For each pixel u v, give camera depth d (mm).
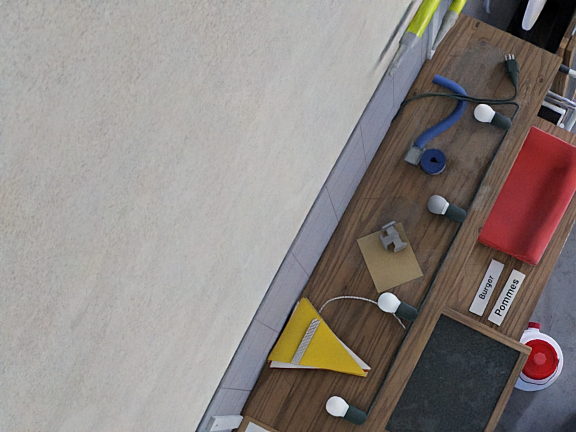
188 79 725
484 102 1836
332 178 1510
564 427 3111
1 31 433
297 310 1716
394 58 1436
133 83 627
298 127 1158
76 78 541
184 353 1126
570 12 2601
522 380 2862
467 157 1816
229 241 1094
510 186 2210
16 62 462
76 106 559
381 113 1667
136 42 599
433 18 1655
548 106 2668
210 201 945
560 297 3214
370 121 1598
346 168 1591
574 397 3135
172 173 795
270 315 1546
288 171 1219
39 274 618
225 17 735
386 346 1728
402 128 1827
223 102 837
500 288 2163
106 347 830
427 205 1765
